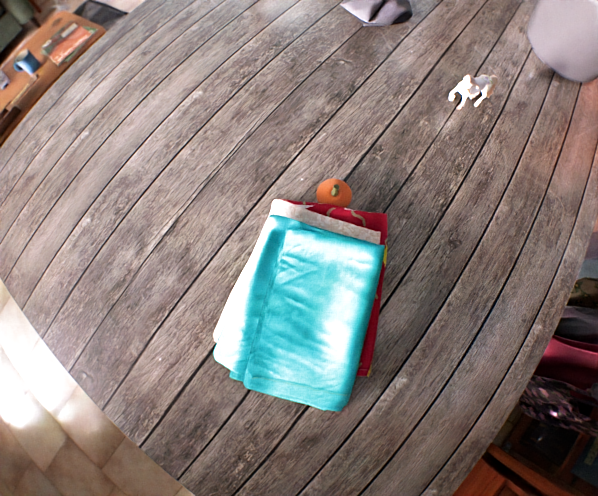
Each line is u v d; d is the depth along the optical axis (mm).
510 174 527
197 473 429
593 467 584
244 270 494
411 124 553
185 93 586
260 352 448
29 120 601
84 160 562
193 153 552
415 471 420
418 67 586
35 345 1177
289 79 583
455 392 447
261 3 646
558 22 472
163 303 493
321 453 434
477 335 466
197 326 484
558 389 508
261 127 559
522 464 793
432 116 557
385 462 426
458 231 505
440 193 521
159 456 435
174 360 472
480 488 782
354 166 536
